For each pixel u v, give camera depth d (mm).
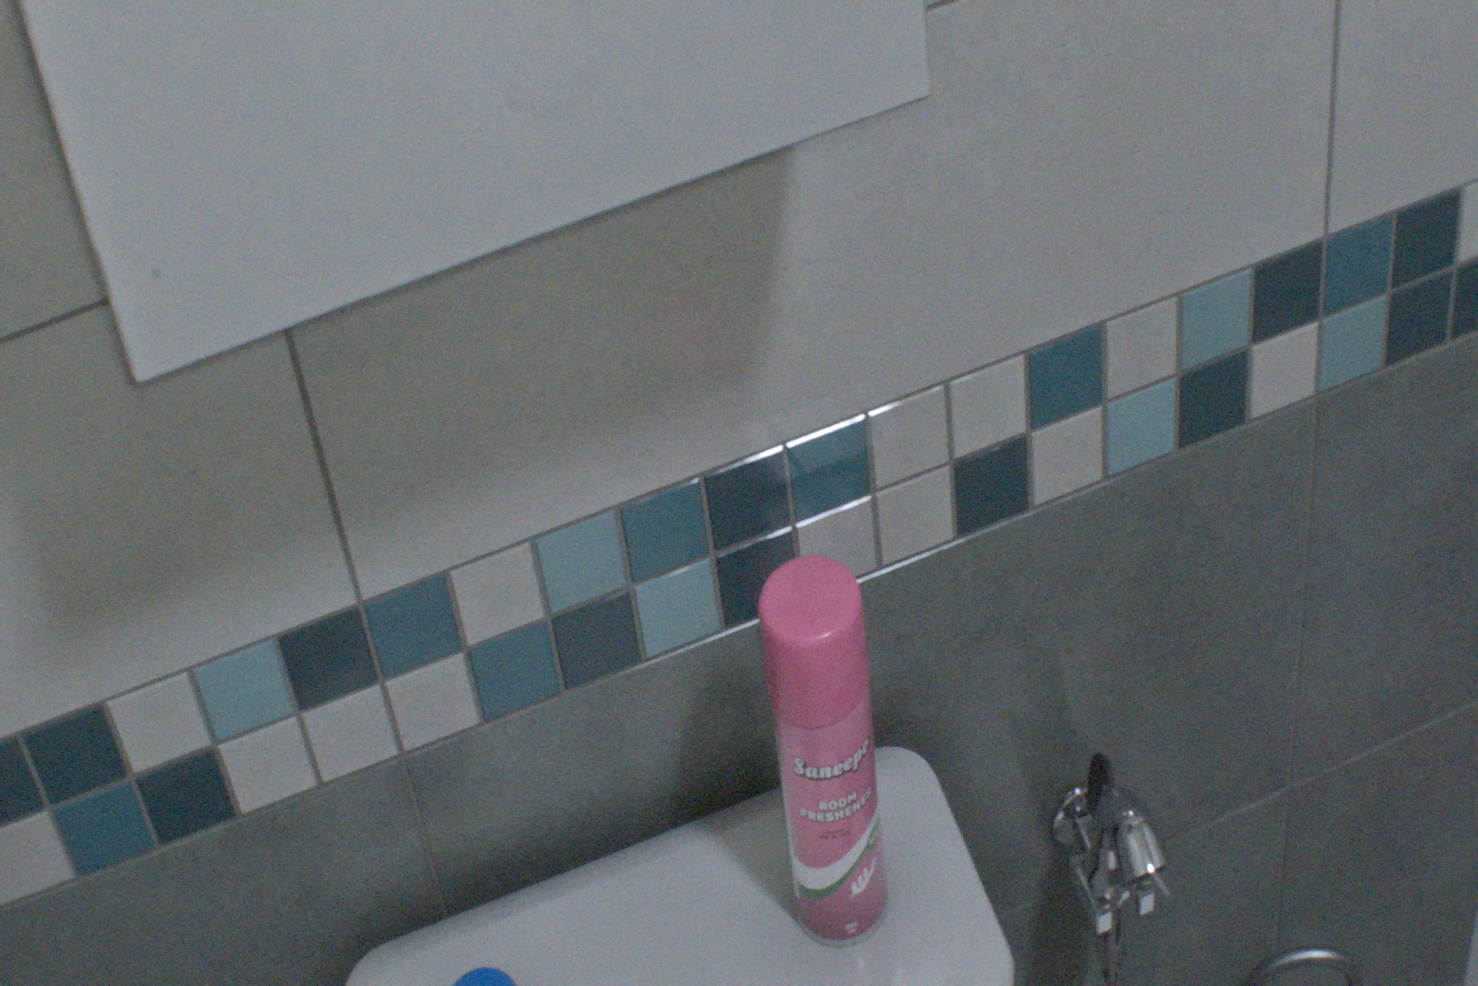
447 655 1184
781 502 1202
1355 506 1361
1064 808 1415
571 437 1131
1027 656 1333
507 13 820
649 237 1081
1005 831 1416
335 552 1121
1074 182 1149
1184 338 1235
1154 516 1304
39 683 1103
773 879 1254
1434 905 1642
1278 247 1222
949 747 1354
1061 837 1429
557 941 1246
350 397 1074
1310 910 1585
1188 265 1207
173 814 1179
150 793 1166
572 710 1234
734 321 1126
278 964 1266
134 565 1084
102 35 770
